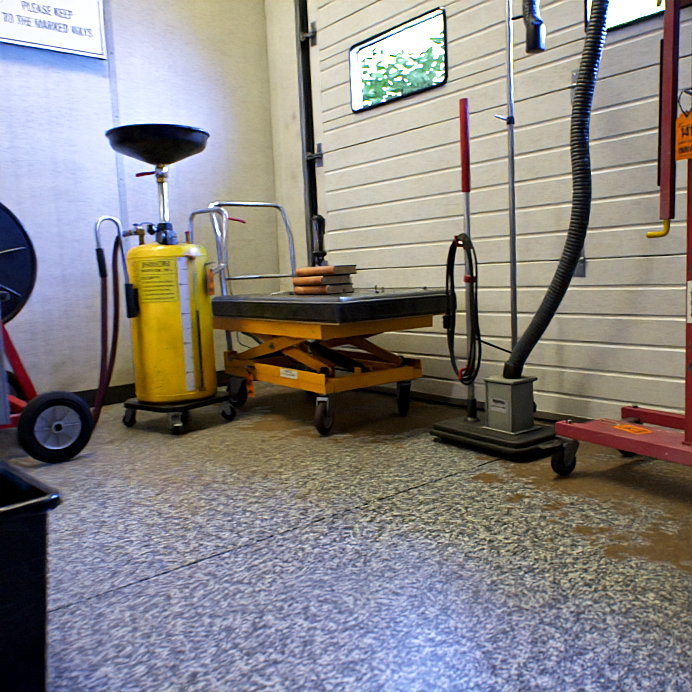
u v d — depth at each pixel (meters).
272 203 3.379
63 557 1.506
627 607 1.180
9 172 2.998
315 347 2.902
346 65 3.231
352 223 3.319
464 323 2.831
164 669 1.057
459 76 2.714
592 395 2.406
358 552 1.461
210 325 2.767
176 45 3.464
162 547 1.537
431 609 1.204
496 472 1.976
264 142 3.833
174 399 2.661
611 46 2.222
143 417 2.996
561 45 2.359
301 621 1.183
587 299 2.382
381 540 1.520
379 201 3.153
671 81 1.563
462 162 2.276
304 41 3.456
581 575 1.308
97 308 3.281
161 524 1.681
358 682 1.001
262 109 3.812
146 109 3.382
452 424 2.335
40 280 3.106
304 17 3.443
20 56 3.000
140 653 1.105
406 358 2.824
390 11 2.970
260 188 3.833
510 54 2.186
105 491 1.965
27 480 1.030
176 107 3.483
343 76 3.256
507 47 2.186
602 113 2.266
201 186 3.598
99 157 3.246
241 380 3.083
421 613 1.192
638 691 0.951
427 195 2.918
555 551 1.421
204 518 1.709
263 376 2.837
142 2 3.338
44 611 0.972
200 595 1.297
